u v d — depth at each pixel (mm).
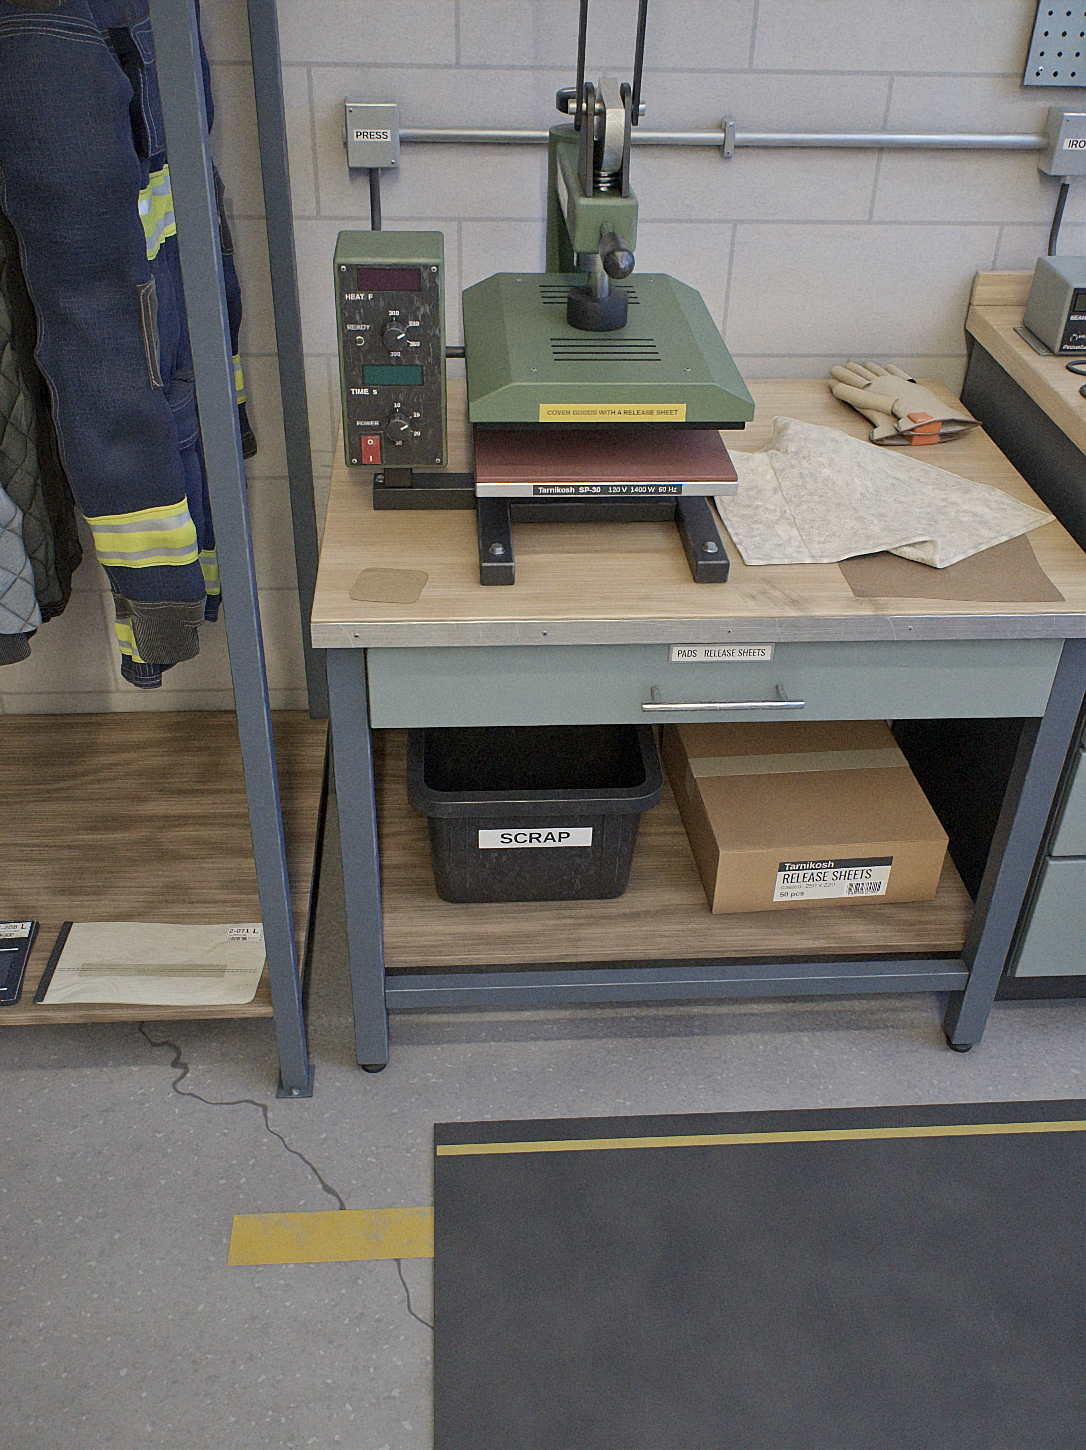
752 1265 1760
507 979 1941
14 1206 1810
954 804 2264
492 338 1619
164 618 1617
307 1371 1635
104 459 1468
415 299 1576
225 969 1932
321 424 2184
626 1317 1696
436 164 1973
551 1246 1775
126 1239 1774
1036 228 2083
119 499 1504
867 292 2122
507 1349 1658
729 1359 1655
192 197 1275
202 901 2052
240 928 2000
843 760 2154
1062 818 1873
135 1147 1891
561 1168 1874
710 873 2031
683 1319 1696
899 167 2019
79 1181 1844
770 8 1887
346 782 1701
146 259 1384
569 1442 1568
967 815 2208
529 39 1889
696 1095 1991
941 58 1938
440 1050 2048
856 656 1636
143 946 1967
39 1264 1742
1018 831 1821
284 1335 1672
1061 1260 1777
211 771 2315
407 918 2012
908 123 1985
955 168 2025
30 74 1259
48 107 1271
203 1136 1909
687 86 1937
